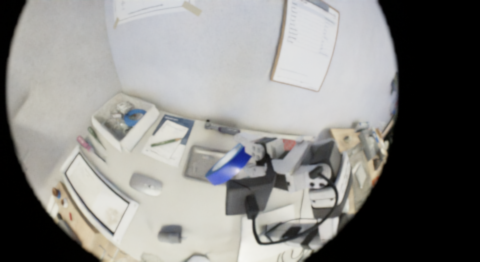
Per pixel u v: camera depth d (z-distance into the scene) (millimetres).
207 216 177
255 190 55
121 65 517
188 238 113
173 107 560
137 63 474
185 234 124
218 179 150
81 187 134
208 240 109
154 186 232
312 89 283
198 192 242
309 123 375
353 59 150
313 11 164
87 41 323
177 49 385
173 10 306
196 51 370
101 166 246
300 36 224
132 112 455
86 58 344
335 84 242
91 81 398
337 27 139
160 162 317
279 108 390
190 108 527
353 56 145
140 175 254
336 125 313
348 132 228
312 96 312
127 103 499
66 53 226
